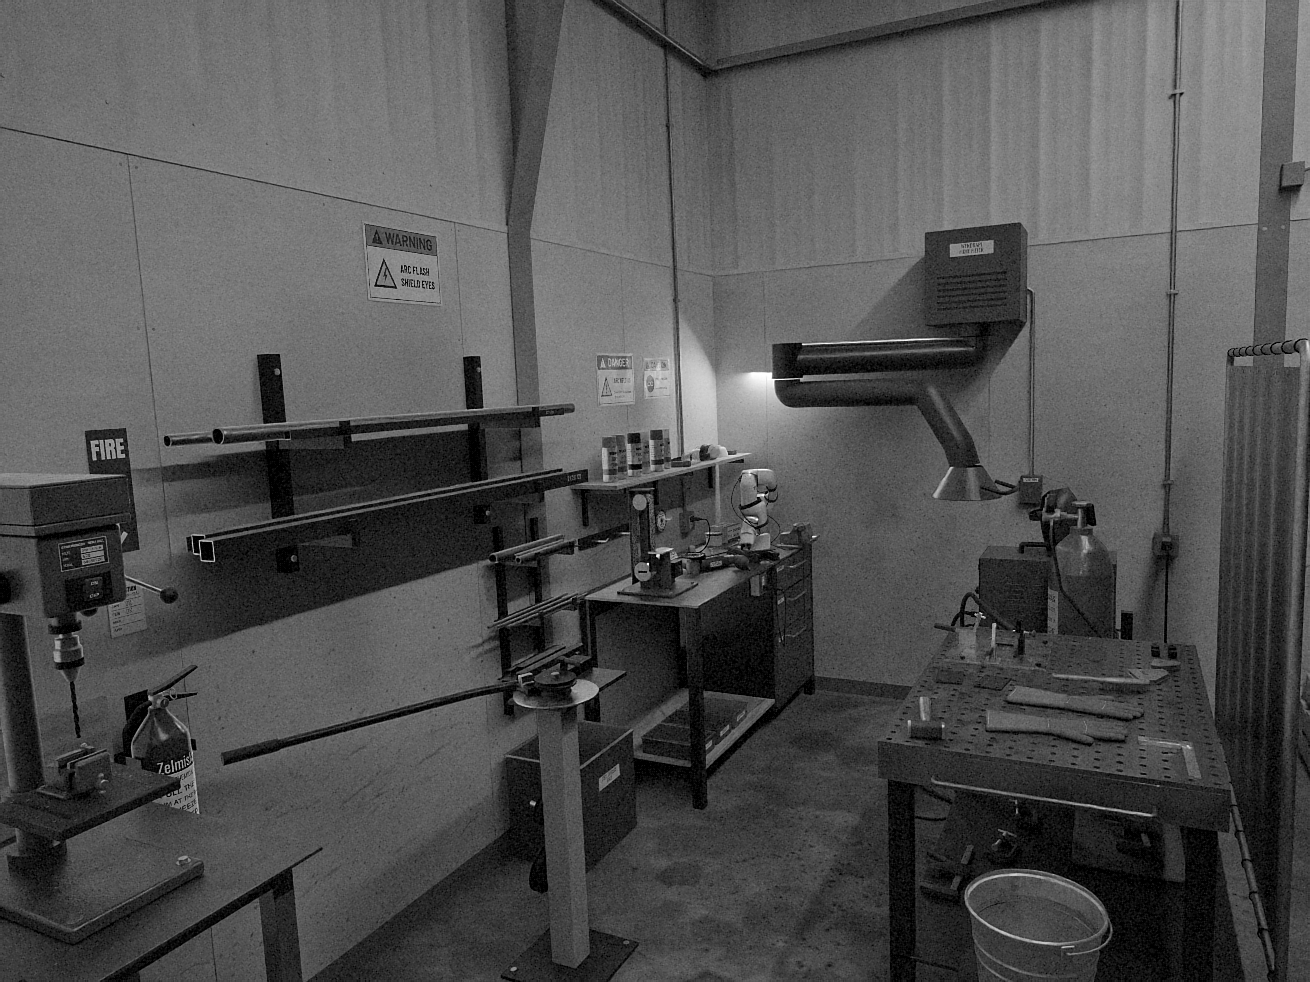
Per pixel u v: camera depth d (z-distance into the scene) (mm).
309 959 2762
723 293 5325
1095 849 2901
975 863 2942
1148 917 2618
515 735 3684
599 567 4251
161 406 2306
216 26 2428
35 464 2041
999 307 4353
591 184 4131
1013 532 4773
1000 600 3884
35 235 2033
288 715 2675
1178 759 2239
